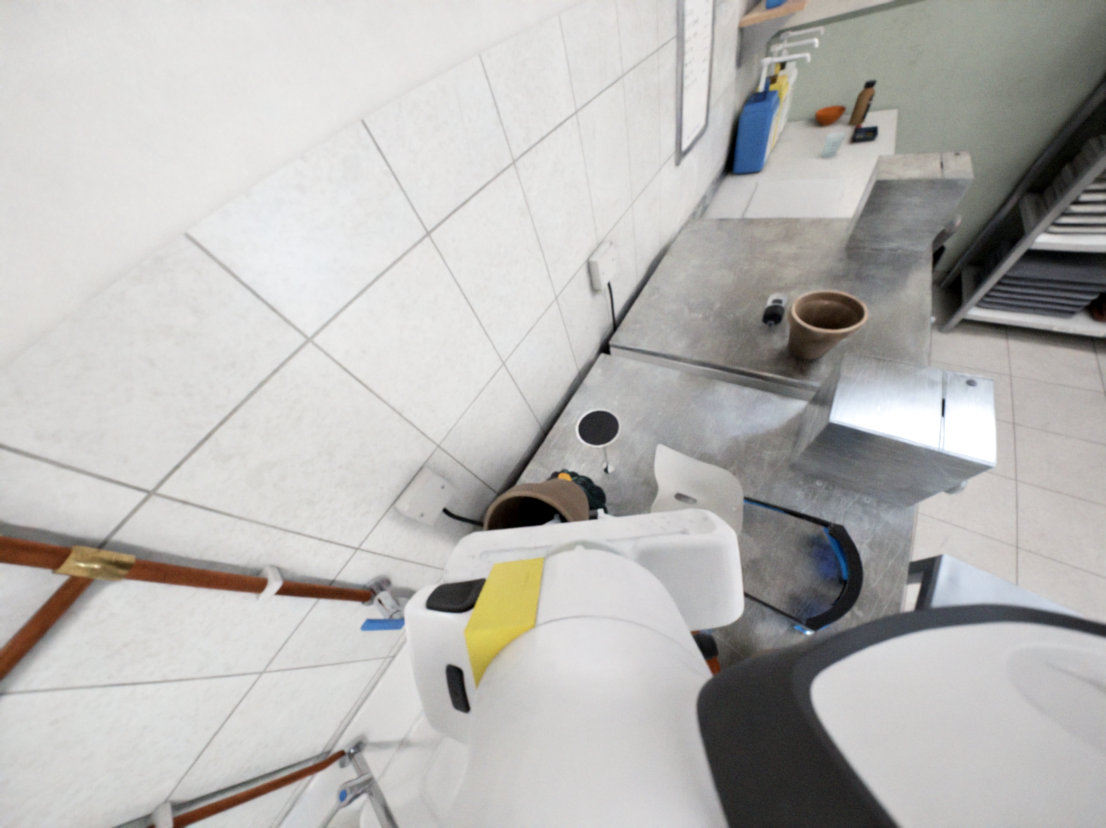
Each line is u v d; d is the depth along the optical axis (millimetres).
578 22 433
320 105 255
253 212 242
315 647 432
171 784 320
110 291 195
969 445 286
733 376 619
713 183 1219
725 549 155
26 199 160
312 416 334
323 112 259
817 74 1271
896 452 326
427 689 127
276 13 213
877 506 395
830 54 1201
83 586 208
